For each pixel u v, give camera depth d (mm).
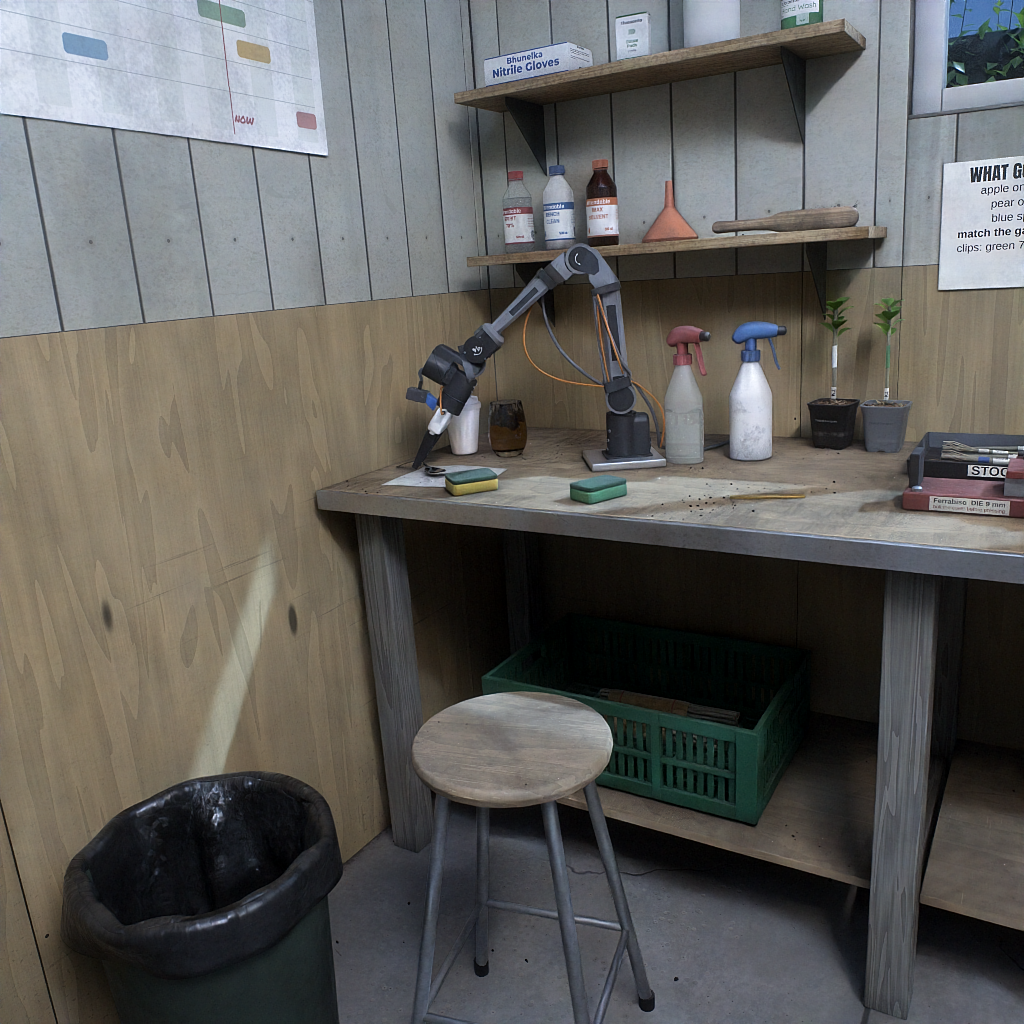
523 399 2350
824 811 1706
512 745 1286
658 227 1898
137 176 1425
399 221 1990
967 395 1801
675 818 1718
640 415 1823
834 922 1720
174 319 1507
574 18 2021
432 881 1295
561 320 2233
